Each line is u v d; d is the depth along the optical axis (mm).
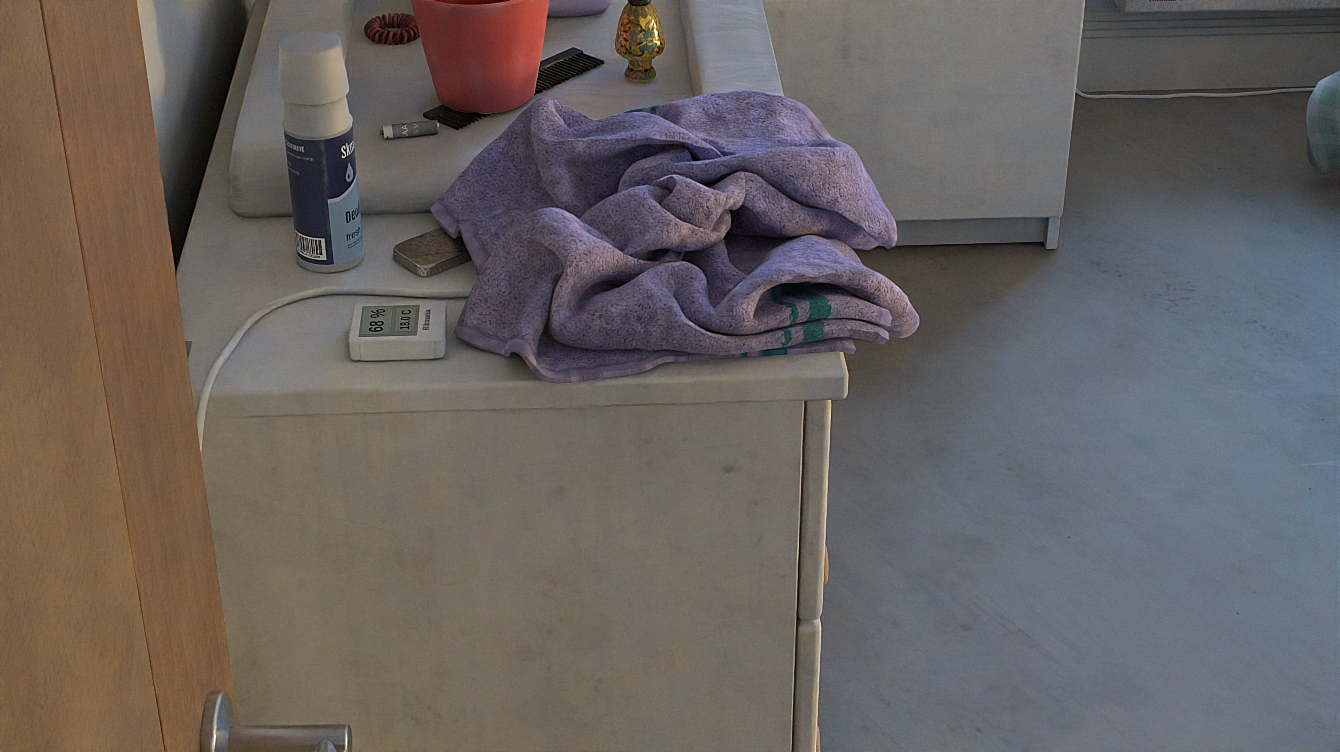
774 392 1401
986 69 3128
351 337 1402
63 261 722
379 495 1434
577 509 1449
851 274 1426
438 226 1568
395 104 1694
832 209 1508
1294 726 2391
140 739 824
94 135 765
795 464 1439
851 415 2928
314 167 1465
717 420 1417
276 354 1416
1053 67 3133
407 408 1392
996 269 3273
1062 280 3244
